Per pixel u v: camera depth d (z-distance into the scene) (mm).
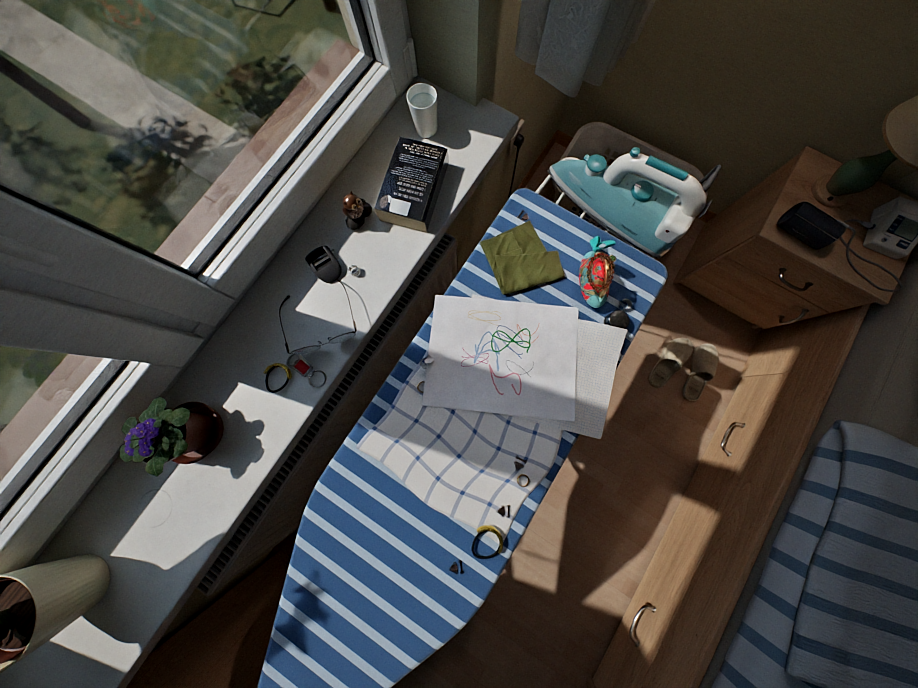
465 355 632
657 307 1554
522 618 1331
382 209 673
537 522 1394
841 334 1146
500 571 571
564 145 1704
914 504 866
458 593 564
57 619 510
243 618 1030
